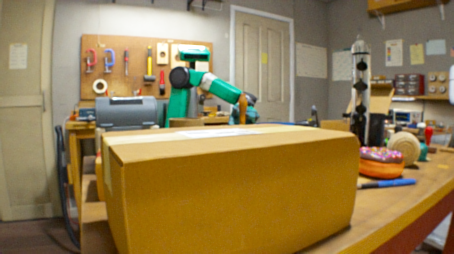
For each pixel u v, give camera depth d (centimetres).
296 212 22.0
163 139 21.9
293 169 21.2
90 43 200.4
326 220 24.6
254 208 19.4
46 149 194.2
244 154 18.4
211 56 257.6
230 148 18.0
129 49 217.8
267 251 20.7
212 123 200.7
